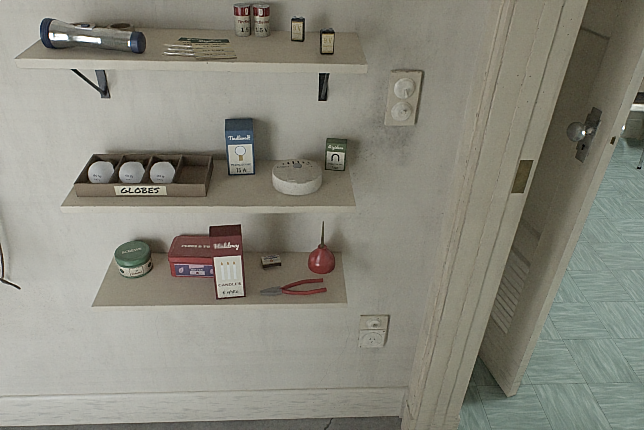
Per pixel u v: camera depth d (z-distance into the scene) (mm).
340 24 1121
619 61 1301
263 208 1135
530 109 1093
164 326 1626
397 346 1739
